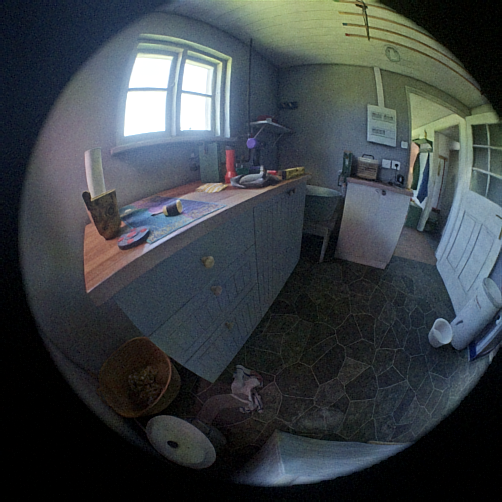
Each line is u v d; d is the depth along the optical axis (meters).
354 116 1.175
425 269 1.294
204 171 0.750
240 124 1.064
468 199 0.702
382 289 1.168
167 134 0.681
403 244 1.822
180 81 0.530
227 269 0.497
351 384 0.527
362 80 0.910
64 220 0.219
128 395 0.252
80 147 0.209
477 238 0.552
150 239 0.249
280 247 0.906
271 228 0.739
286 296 1.199
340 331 0.881
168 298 0.299
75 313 0.229
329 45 0.609
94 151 0.194
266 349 0.802
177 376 0.491
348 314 0.998
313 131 1.449
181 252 0.322
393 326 0.815
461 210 0.849
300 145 1.586
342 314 1.006
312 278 1.374
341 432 0.247
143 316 0.233
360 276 1.353
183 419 0.233
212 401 0.453
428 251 1.608
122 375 0.333
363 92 0.987
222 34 0.445
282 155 1.732
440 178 1.942
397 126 0.996
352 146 1.339
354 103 1.101
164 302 0.288
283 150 1.698
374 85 0.880
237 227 0.501
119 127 0.377
